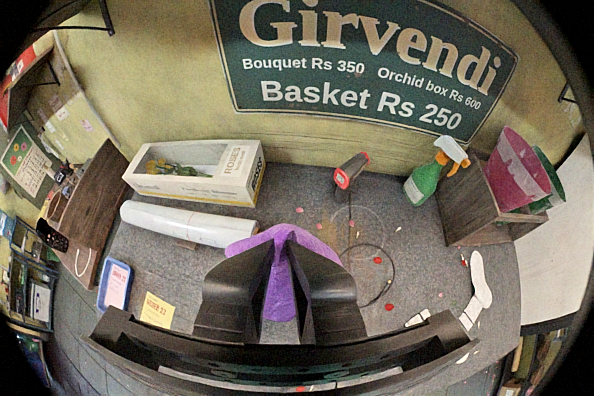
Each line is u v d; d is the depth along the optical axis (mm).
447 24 149
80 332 632
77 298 820
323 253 192
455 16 128
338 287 66
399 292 356
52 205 370
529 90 147
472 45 157
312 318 59
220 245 373
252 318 68
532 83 128
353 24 207
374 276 381
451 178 407
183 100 383
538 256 289
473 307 295
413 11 156
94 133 476
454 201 390
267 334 321
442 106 294
